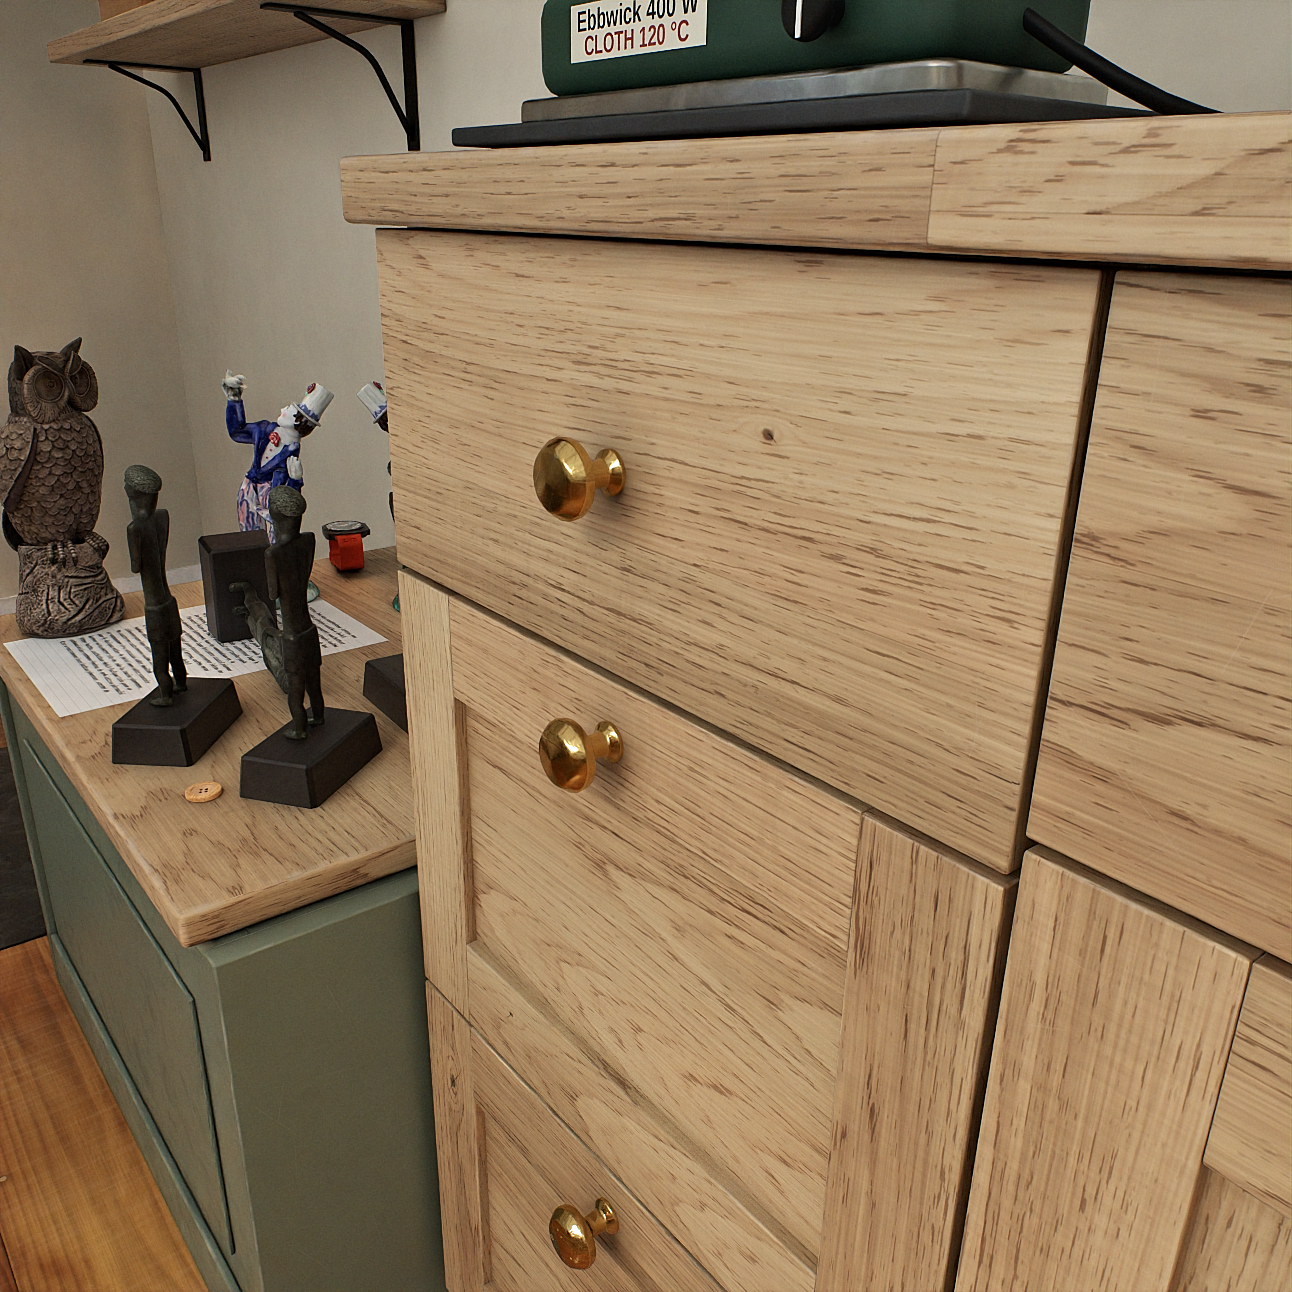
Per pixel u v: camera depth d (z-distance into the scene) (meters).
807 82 0.393
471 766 0.656
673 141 0.383
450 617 0.619
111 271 2.085
